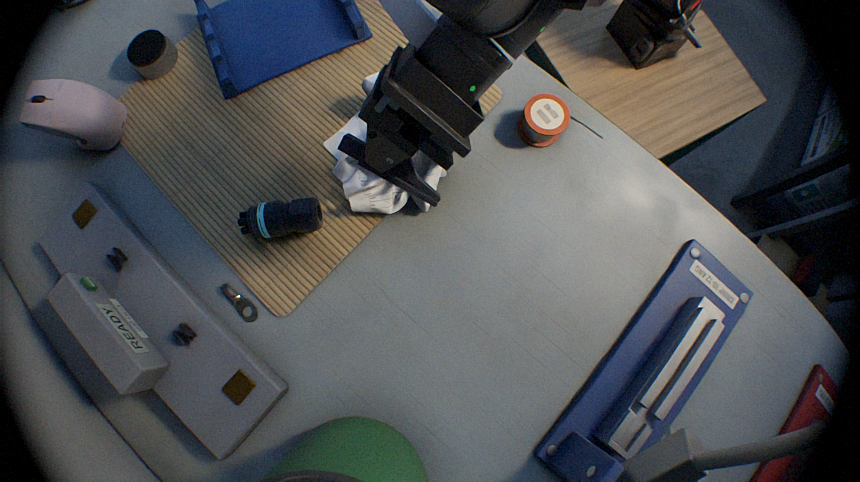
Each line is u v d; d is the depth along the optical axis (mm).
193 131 447
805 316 410
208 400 368
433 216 431
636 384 377
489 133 449
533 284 418
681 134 585
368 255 423
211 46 439
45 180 440
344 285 417
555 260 423
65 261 393
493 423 392
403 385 399
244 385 368
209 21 446
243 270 417
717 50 617
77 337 332
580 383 399
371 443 320
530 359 404
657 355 381
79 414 363
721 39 621
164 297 386
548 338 408
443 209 433
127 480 346
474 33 215
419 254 423
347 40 461
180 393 369
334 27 465
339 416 393
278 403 395
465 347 406
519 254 424
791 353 403
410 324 410
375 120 246
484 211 432
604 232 428
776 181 1148
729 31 1521
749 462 217
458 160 443
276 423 391
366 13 476
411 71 228
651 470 278
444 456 386
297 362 403
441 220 430
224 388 367
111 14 486
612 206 434
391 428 386
